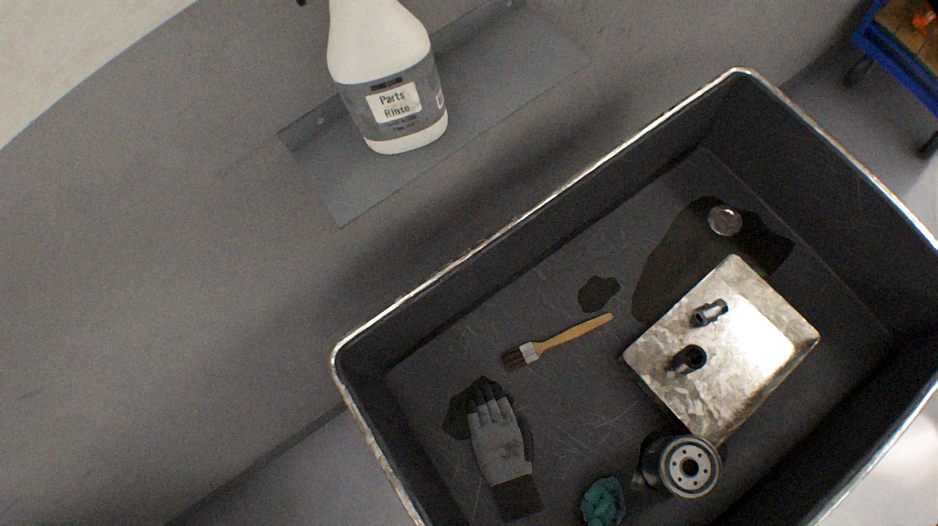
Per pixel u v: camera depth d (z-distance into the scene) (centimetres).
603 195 85.1
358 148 54.4
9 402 57.0
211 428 103.4
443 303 79.8
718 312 83.1
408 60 41.5
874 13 134.7
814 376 79.3
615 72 86.4
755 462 76.1
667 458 66.3
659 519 75.5
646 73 93.8
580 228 92.4
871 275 76.7
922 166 151.4
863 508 118.5
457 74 56.2
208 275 64.3
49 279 47.8
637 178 89.2
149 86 39.7
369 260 87.3
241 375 92.6
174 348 72.2
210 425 101.9
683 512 75.2
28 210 40.5
